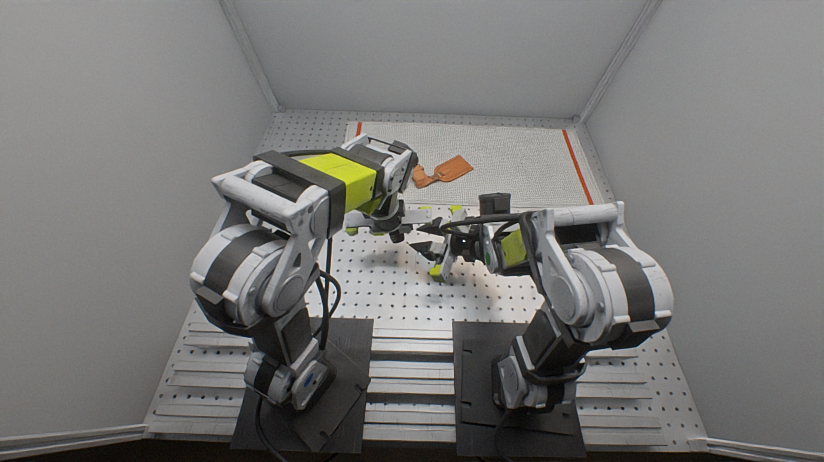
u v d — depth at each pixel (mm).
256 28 719
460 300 621
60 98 368
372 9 678
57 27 361
